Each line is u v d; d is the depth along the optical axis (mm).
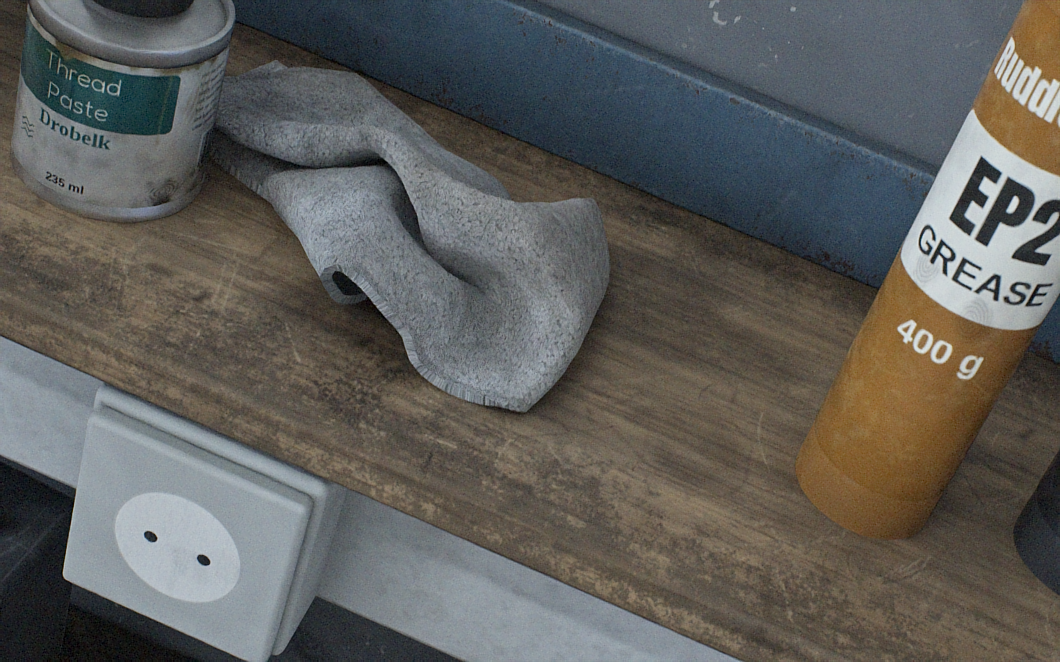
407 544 649
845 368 605
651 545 581
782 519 610
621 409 633
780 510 614
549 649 656
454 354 623
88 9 602
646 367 657
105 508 616
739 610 569
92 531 624
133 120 609
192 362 588
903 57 706
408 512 586
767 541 599
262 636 627
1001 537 637
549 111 746
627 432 624
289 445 586
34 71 610
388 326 633
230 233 649
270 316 618
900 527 615
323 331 620
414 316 604
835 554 604
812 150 719
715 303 703
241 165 678
